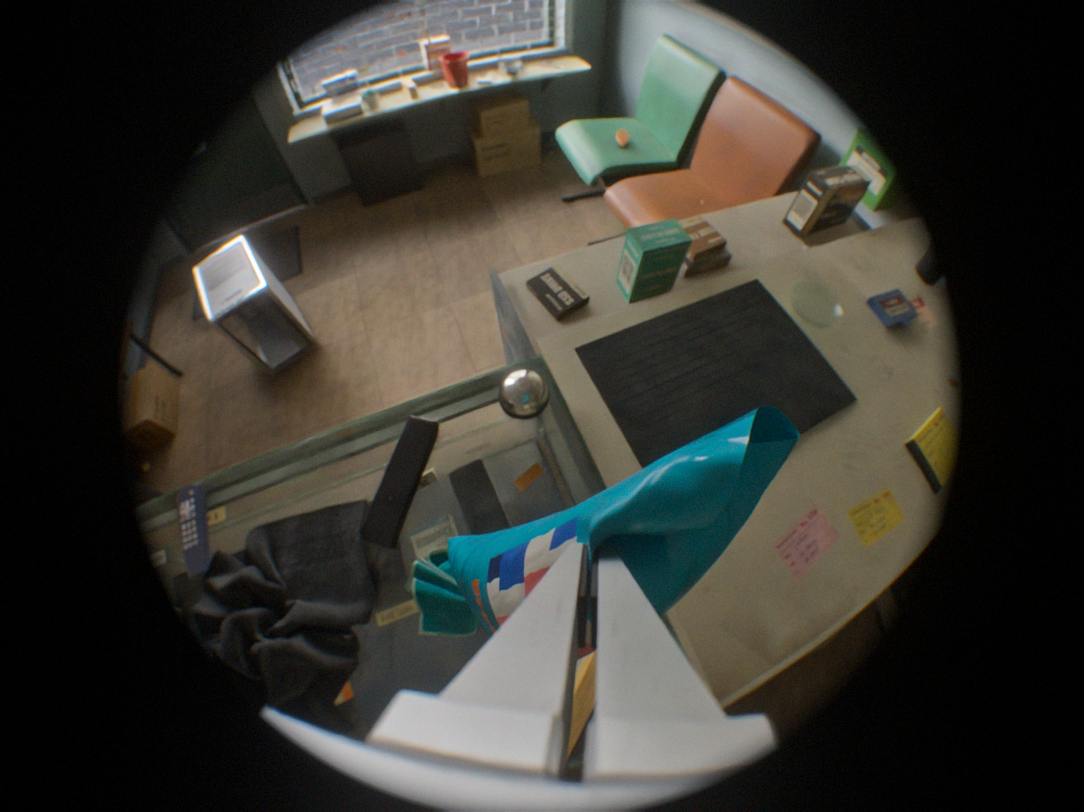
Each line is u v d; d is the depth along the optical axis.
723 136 1.438
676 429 0.574
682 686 0.055
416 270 2.033
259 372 1.760
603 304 0.819
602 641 0.070
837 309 0.683
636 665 0.062
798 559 0.485
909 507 0.506
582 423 0.586
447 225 2.196
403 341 1.819
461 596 0.451
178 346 1.858
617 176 1.718
